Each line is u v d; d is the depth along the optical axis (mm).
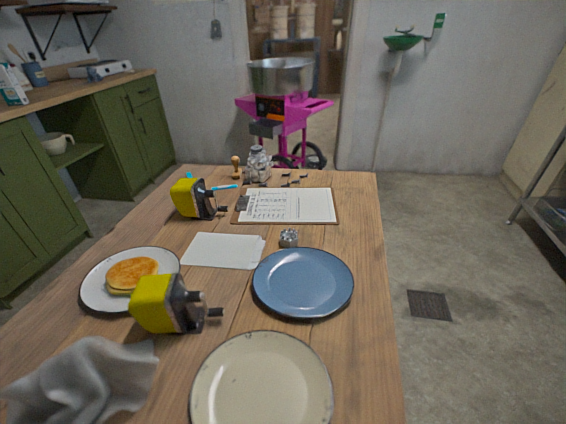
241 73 2496
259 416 424
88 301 604
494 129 2367
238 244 740
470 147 2492
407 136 2544
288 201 904
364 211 847
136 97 2414
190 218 865
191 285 646
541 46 1989
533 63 2054
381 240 738
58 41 2295
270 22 4568
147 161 2646
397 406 429
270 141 3612
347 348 506
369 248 715
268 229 804
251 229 805
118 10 2401
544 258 1748
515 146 2318
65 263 1940
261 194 948
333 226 796
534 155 2082
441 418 1100
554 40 1956
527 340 1334
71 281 676
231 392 453
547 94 2021
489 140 2427
